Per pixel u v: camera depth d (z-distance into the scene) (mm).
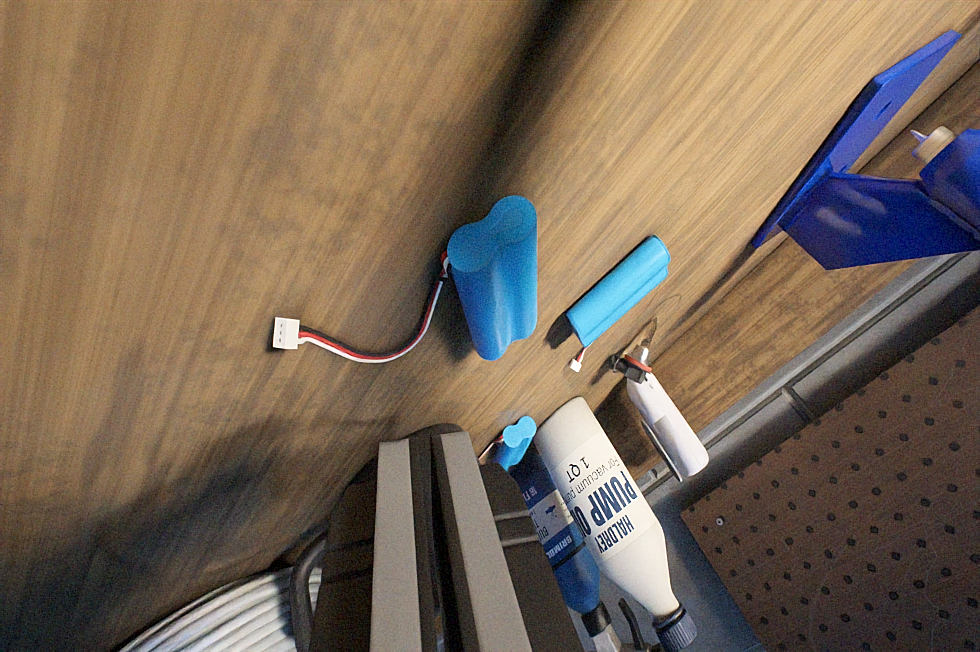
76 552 151
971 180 255
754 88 188
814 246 372
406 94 98
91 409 111
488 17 96
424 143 110
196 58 72
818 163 309
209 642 228
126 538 162
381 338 163
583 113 137
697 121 181
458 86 104
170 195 85
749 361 486
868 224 327
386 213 120
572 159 151
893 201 307
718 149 212
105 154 74
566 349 307
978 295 400
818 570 443
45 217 76
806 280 457
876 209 318
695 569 540
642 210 213
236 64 76
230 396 138
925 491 397
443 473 56
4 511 119
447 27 92
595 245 211
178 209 88
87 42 63
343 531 52
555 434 424
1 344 87
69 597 169
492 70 106
